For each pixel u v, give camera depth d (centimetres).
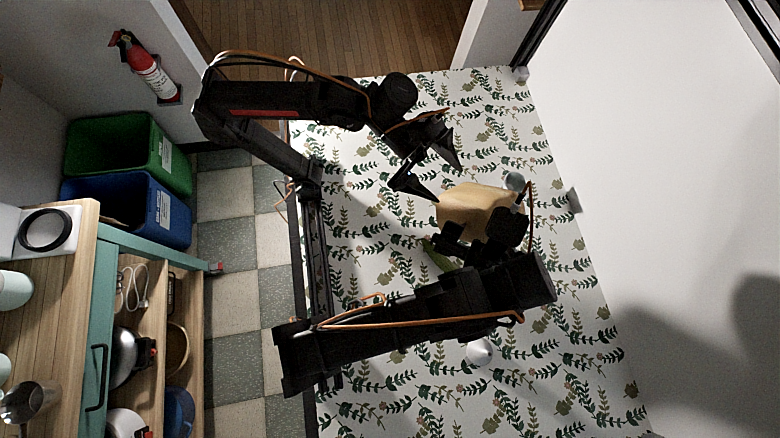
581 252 100.0
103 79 134.0
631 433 85.2
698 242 67.7
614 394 87.9
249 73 215.0
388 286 92.0
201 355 145.2
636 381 88.8
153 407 112.6
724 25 58.0
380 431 80.7
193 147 189.1
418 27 239.6
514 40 155.2
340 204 98.5
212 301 168.8
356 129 57.1
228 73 213.5
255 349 163.4
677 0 65.0
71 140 146.3
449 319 32.9
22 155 126.3
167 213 155.4
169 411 126.6
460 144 108.6
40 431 73.2
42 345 78.5
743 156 58.0
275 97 54.7
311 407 81.3
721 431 68.6
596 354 90.8
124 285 124.1
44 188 133.5
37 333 79.2
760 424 61.4
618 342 92.3
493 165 107.1
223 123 60.0
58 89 134.6
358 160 103.7
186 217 174.7
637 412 86.9
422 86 114.9
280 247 180.5
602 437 84.3
